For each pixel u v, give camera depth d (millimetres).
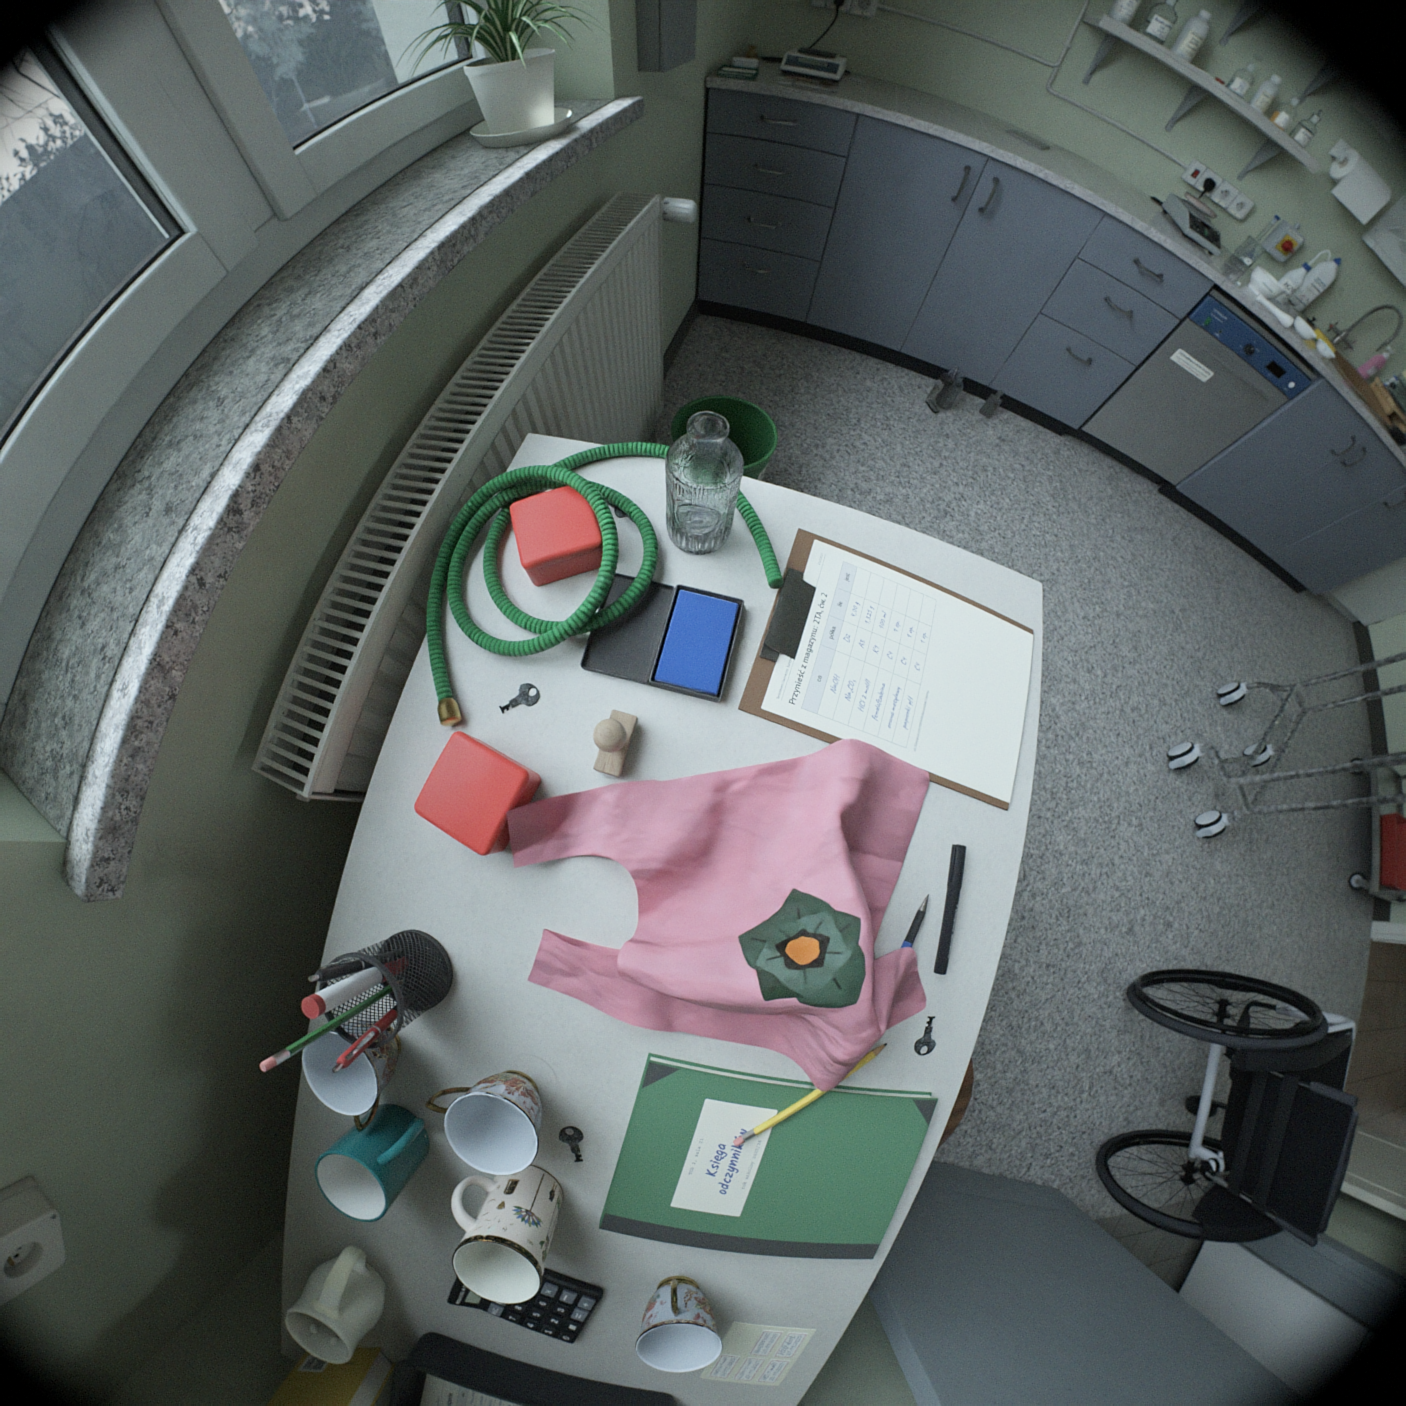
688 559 481
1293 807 760
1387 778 1054
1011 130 729
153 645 246
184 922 337
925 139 722
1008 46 550
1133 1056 993
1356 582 1194
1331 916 1057
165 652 256
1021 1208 755
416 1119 323
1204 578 1397
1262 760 1129
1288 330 606
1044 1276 492
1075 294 947
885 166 835
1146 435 1262
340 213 385
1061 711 1245
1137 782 1197
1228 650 1323
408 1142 290
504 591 461
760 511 497
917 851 419
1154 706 1257
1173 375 997
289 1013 514
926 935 401
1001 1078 1003
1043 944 1090
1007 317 1136
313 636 417
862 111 697
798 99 711
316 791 394
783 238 1160
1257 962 1038
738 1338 291
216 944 382
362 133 320
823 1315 298
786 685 449
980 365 1356
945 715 446
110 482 286
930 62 698
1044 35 474
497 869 411
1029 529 1391
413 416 500
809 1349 284
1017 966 1078
